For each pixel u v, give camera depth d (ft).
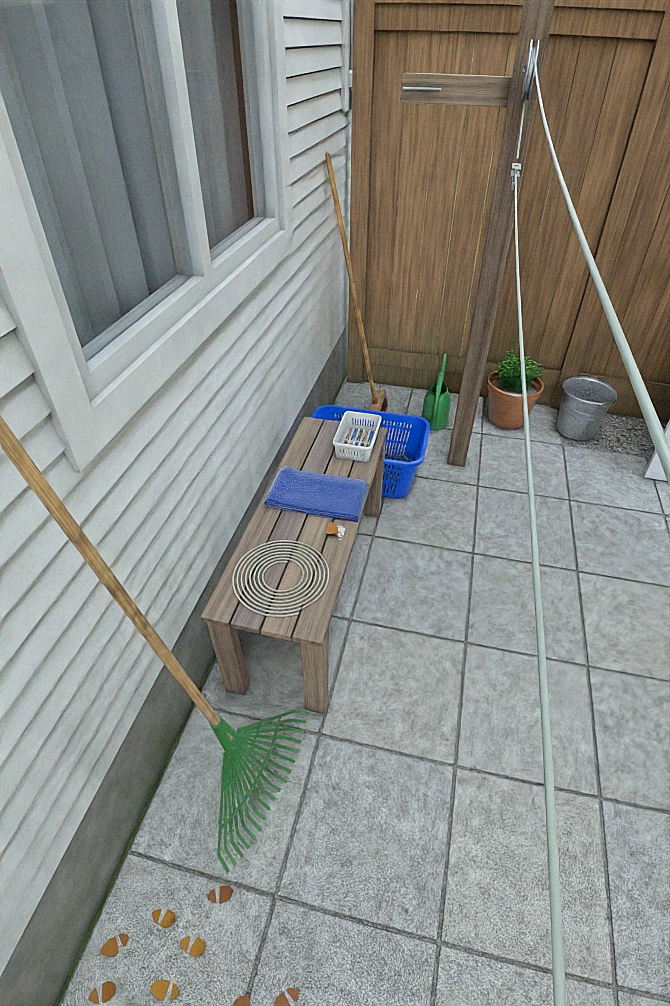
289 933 4.349
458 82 5.852
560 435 9.676
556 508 8.221
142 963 4.181
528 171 7.986
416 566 7.352
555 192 8.082
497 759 5.425
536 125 7.582
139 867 4.694
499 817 5.017
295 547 5.570
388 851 4.809
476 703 5.879
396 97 7.759
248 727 4.710
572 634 6.537
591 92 7.175
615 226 8.077
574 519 8.041
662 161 7.482
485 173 8.137
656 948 4.236
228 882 4.636
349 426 7.194
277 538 5.687
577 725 5.683
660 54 6.640
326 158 7.292
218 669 6.182
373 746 5.545
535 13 5.099
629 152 7.422
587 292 8.806
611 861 4.725
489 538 7.746
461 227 8.727
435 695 5.951
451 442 8.700
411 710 5.821
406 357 10.417
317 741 5.587
